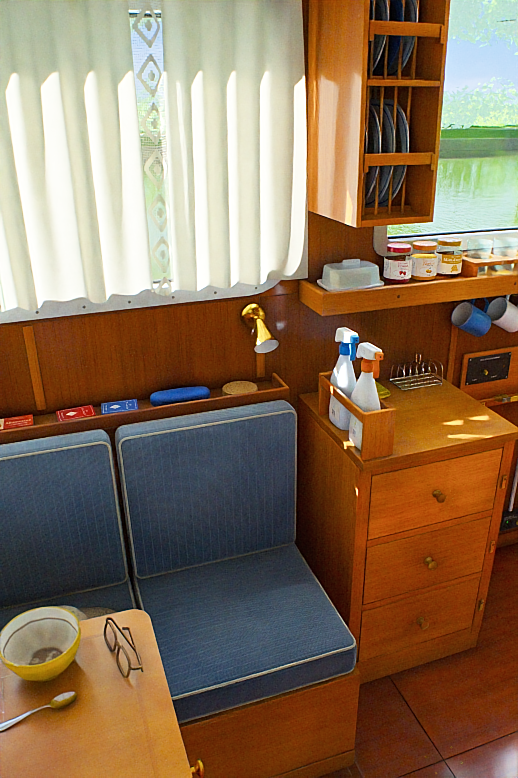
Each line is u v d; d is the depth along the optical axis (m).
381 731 1.722
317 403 1.807
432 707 1.790
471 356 2.013
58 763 0.892
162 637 1.485
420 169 1.458
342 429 1.653
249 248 1.607
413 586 1.768
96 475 1.498
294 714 1.477
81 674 1.041
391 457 1.527
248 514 1.691
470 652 1.972
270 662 1.415
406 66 1.442
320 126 1.493
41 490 1.463
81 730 0.943
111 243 1.509
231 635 1.486
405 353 1.936
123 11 1.304
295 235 1.631
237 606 1.575
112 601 1.597
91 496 1.515
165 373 1.699
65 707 0.981
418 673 1.903
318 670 1.446
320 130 1.497
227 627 1.509
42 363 1.577
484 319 1.872
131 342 1.634
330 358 1.853
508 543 2.453
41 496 1.469
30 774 0.875
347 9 1.285
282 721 1.472
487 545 1.807
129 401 1.648
